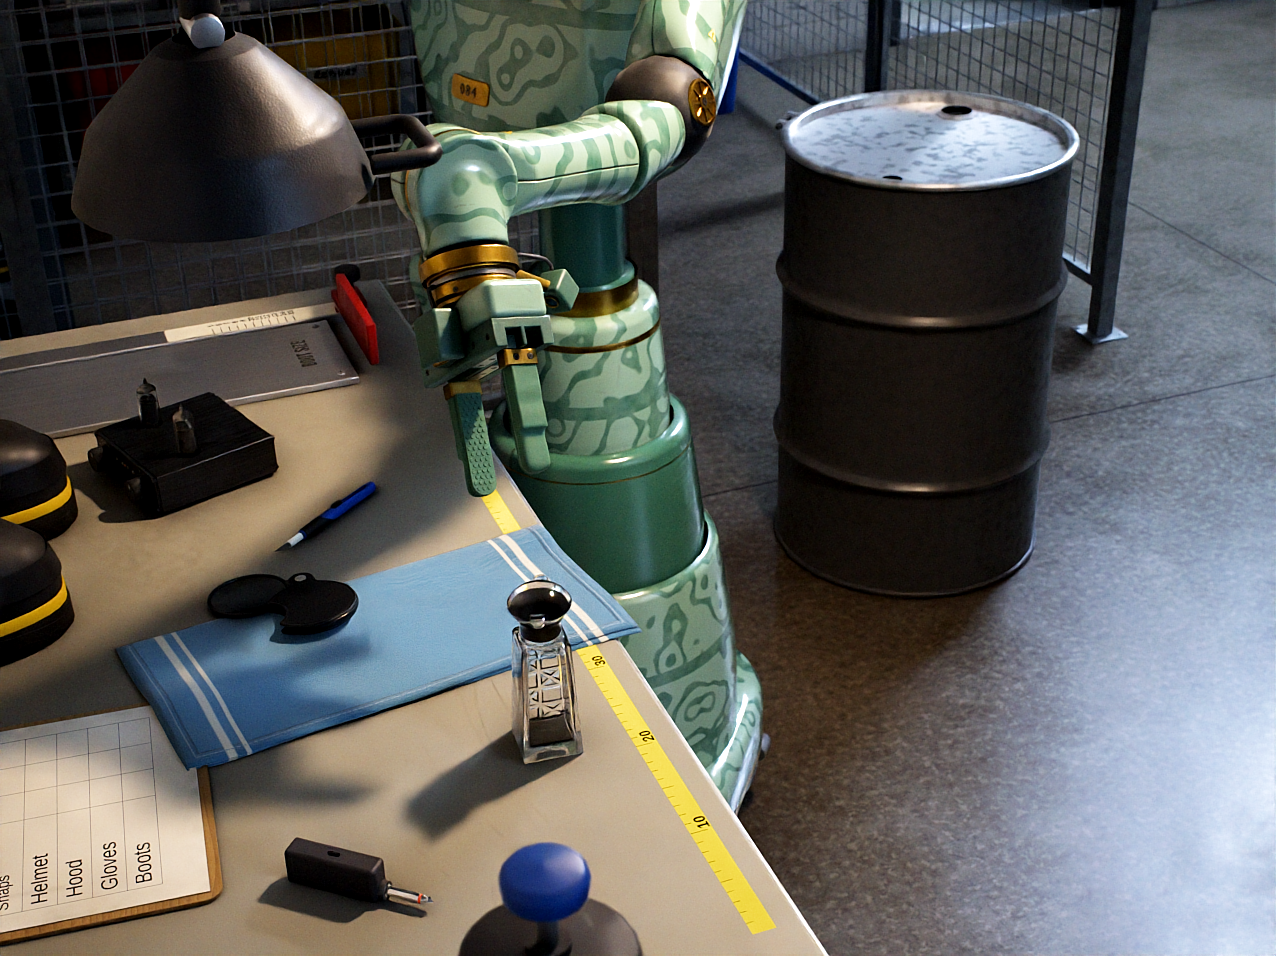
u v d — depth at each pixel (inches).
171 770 48.83
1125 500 130.09
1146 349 151.78
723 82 73.47
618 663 52.93
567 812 47.13
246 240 179.13
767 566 123.68
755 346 154.43
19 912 44.14
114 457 62.72
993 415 113.90
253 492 62.44
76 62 194.81
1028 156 111.06
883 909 94.18
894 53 228.97
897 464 114.99
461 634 54.29
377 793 48.03
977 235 107.05
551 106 70.05
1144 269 166.57
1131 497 130.44
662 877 44.87
